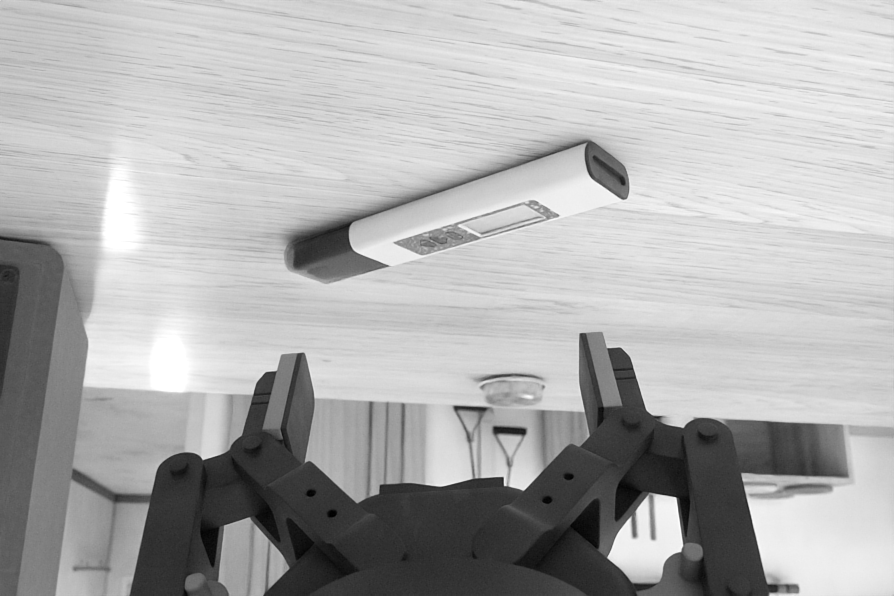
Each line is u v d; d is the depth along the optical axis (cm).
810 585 300.1
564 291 44.7
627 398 23.9
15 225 36.7
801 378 63.7
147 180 32.4
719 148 29.7
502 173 31.0
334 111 27.5
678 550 293.0
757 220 35.6
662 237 37.5
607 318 49.3
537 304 46.9
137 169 31.5
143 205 34.6
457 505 20.6
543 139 29.1
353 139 29.2
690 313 48.2
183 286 44.4
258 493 21.9
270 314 49.0
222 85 26.1
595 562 18.9
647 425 22.2
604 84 25.9
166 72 25.4
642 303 46.5
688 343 54.4
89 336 53.9
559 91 26.3
